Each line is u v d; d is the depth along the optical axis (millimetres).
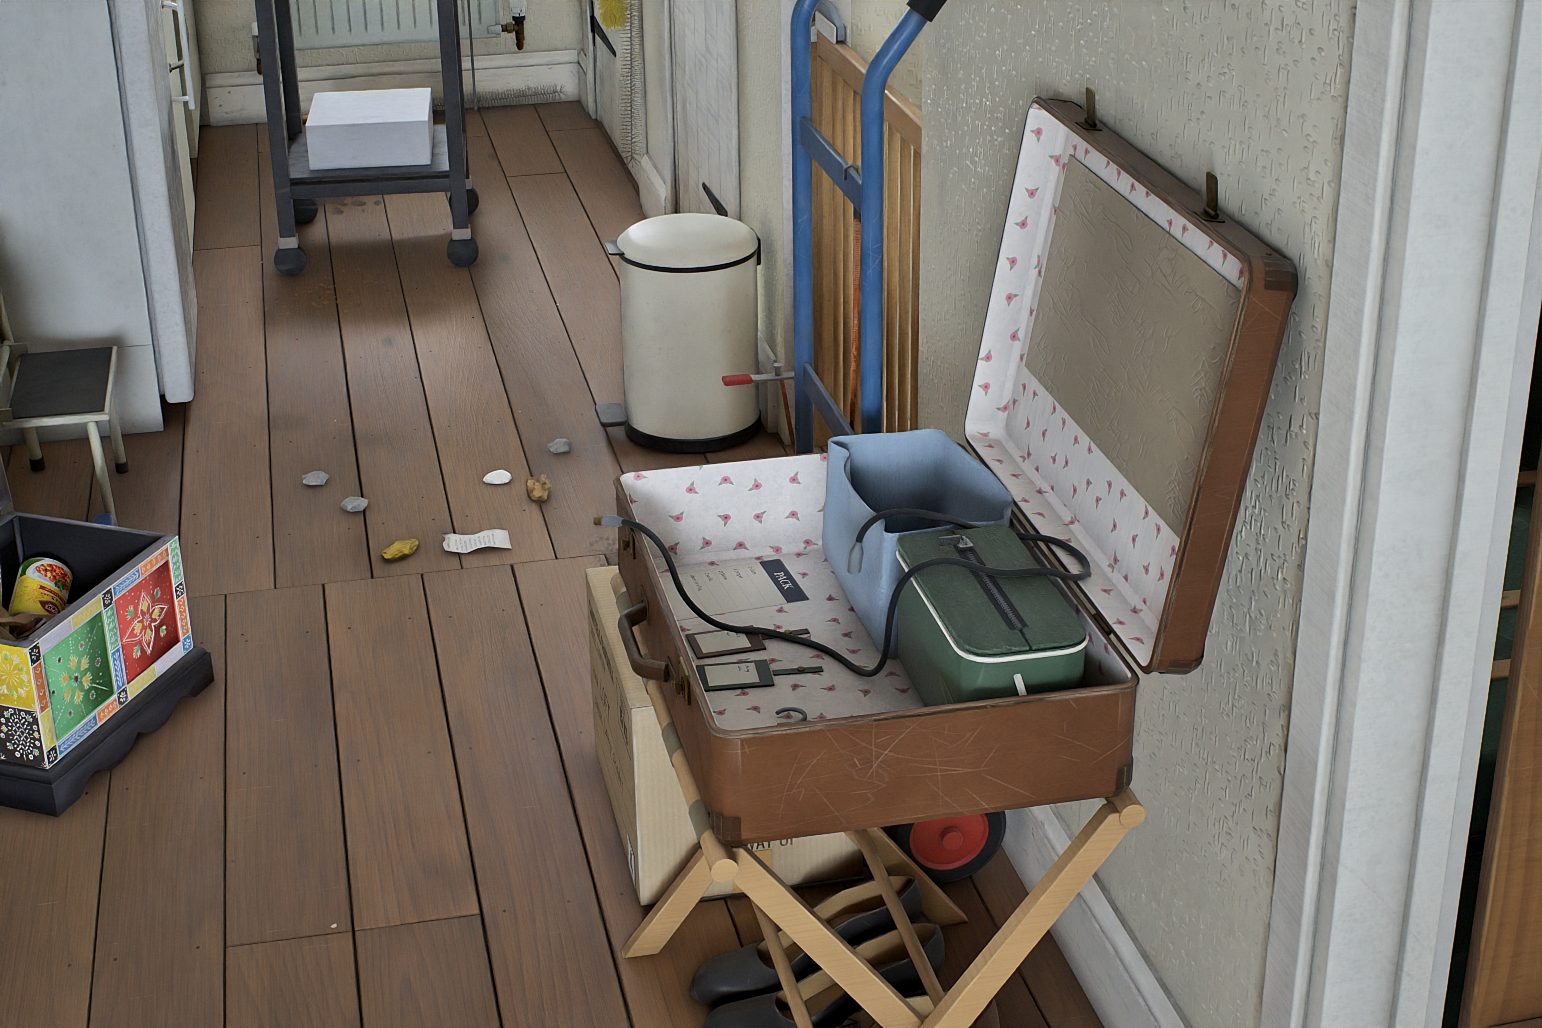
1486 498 1775
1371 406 1768
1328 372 1803
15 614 3155
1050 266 2367
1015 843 2801
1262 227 1933
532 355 4483
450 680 3278
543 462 3997
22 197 3930
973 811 2000
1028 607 2054
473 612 3473
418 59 6181
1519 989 1984
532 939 2695
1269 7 1873
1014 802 2003
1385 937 1955
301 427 4162
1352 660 1845
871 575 2276
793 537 2487
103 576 3240
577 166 5702
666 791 2683
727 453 4020
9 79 3844
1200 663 1989
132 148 3973
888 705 2176
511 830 2913
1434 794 1886
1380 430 1754
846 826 1977
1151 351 2109
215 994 2605
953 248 2868
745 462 2438
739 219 4243
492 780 3025
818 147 2664
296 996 2599
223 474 3971
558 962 2652
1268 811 2049
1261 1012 2077
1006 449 2449
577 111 6195
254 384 4365
